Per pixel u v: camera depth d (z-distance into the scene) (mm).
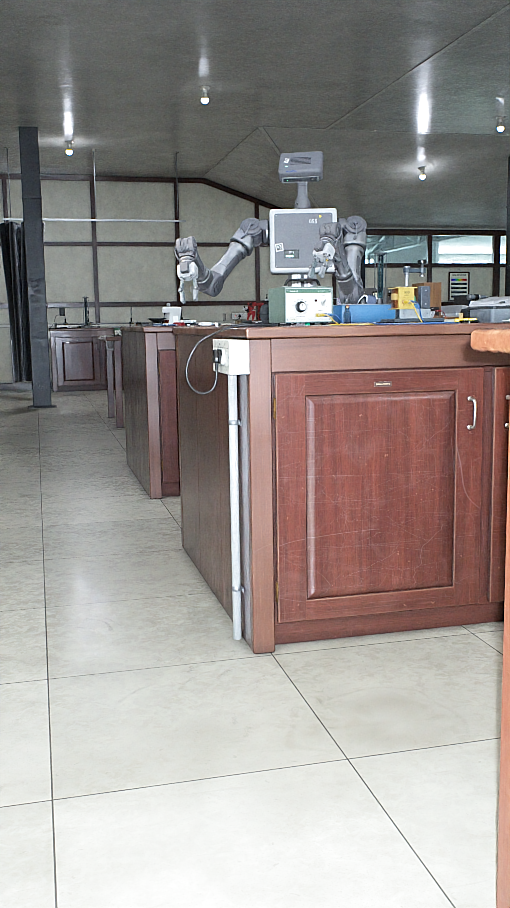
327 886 1416
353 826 1583
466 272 13956
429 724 1977
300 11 6004
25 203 9444
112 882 1436
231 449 2447
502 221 13550
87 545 3633
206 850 1518
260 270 13186
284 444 2334
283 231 3780
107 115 8896
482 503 2522
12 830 1589
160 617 2727
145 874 1455
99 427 7803
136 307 12829
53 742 1921
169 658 2392
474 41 6718
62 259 12492
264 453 2336
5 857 1508
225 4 5848
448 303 13950
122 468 5561
